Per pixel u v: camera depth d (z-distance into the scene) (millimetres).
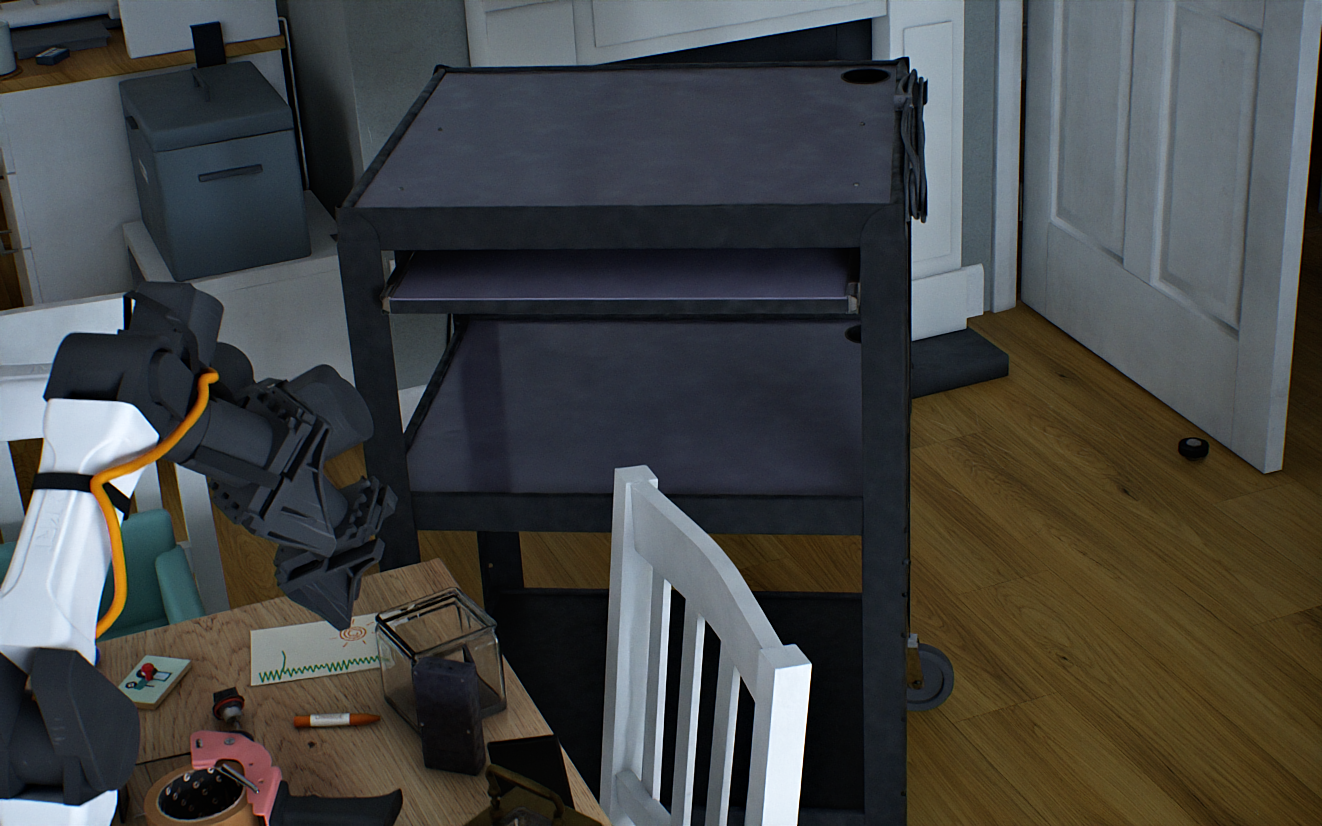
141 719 2030
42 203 4218
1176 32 3873
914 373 4256
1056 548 3692
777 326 2995
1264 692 3261
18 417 1694
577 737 2916
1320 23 3506
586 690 3021
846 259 2441
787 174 2454
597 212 2375
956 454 4034
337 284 4041
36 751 1344
